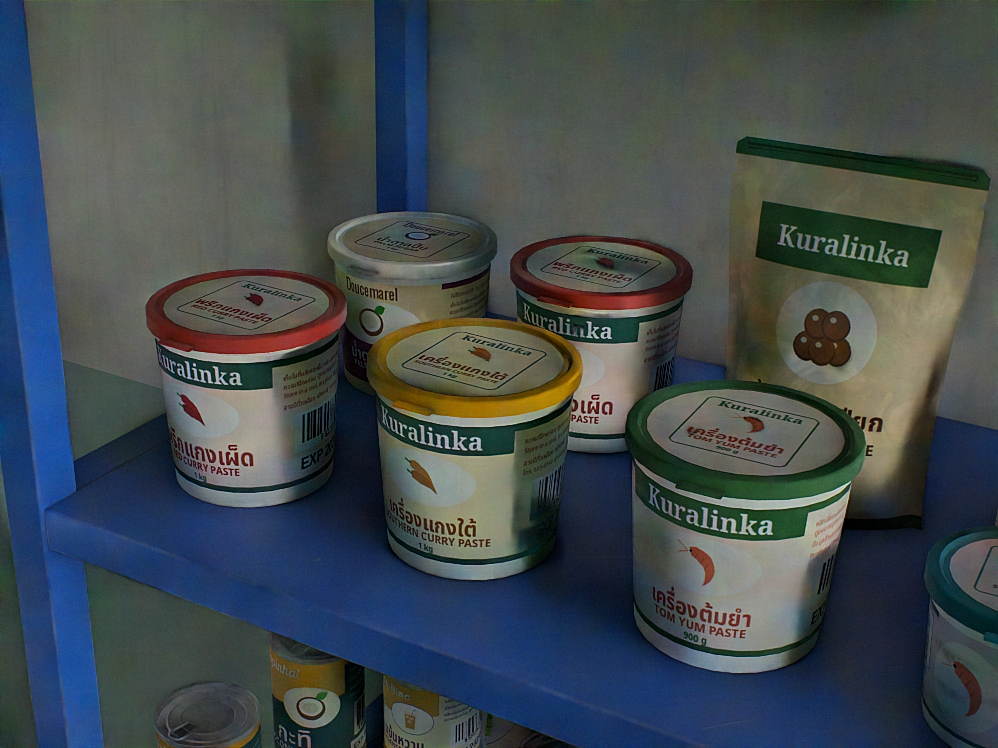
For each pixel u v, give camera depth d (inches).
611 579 33.37
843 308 33.83
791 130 41.50
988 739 27.30
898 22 38.97
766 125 41.82
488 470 31.79
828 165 33.86
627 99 43.74
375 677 57.91
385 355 33.22
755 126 42.00
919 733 28.44
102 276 57.91
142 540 34.49
